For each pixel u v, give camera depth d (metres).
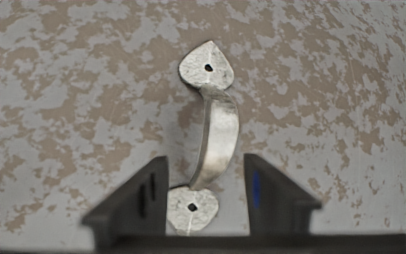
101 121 0.161
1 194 0.159
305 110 0.177
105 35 0.154
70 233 0.167
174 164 0.170
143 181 0.074
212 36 0.162
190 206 0.175
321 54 0.173
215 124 0.138
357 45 0.176
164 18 0.157
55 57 0.153
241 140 0.173
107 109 0.161
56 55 0.152
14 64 0.150
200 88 0.163
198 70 0.161
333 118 0.180
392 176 0.194
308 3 0.167
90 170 0.164
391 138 0.190
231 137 0.140
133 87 0.161
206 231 0.178
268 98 0.172
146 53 0.159
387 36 0.179
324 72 0.175
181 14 0.158
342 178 0.187
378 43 0.179
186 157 0.170
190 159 0.171
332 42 0.173
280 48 0.169
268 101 0.172
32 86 0.153
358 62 0.178
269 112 0.173
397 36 0.181
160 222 0.099
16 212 0.162
